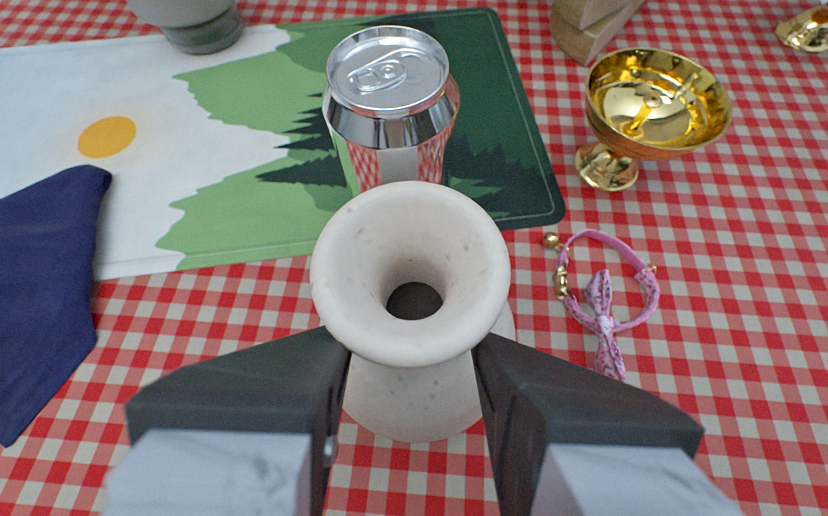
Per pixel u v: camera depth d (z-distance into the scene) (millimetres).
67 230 241
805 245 257
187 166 287
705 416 210
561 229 263
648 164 288
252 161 289
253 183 280
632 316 236
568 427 55
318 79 328
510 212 268
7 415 210
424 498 194
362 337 83
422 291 222
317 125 305
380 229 104
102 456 203
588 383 71
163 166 287
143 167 287
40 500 194
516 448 67
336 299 88
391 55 160
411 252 114
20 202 244
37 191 249
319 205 271
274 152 293
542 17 367
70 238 239
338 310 86
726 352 226
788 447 204
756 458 201
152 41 351
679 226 264
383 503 193
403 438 147
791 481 197
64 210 246
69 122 307
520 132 301
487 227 95
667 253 255
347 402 143
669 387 217
